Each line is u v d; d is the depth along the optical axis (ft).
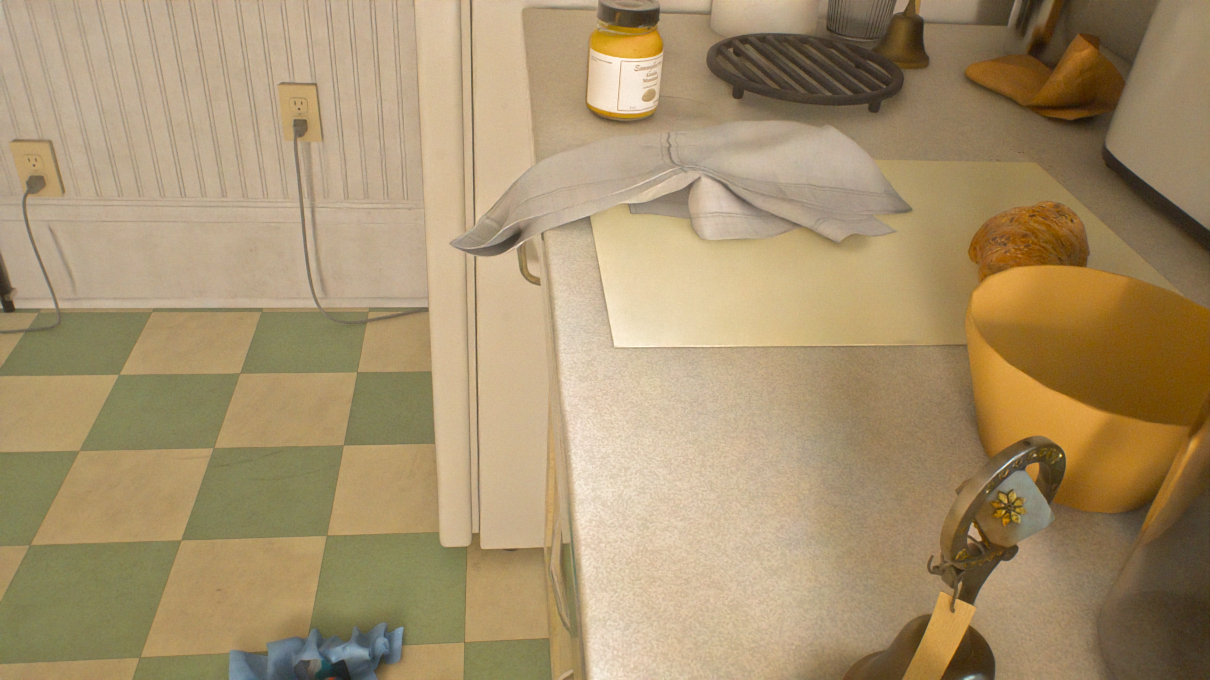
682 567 1.309
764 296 1.902
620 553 1.322
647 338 1.752
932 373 1.730
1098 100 2.904
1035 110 2.903
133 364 6.458
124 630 4.720
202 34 6.101
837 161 2.264
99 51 6.089
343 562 5.169
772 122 2.346
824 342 1.781
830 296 1.919
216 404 6.176
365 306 7.211
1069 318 1.631
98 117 6.314
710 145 2.318
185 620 4.793
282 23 6.119
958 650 1.029
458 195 4.016
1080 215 2.311
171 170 6.564
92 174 6.523
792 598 1.277
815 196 2.193
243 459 5.773
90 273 6.866
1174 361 1.557
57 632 4.685
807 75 3.040
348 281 7.131
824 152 2.250
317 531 5.339
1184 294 2.034
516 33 3.673
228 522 5.349
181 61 6.182
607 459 1.480
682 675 1.166
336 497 5.565
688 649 1.198
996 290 1.582
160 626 4.754
